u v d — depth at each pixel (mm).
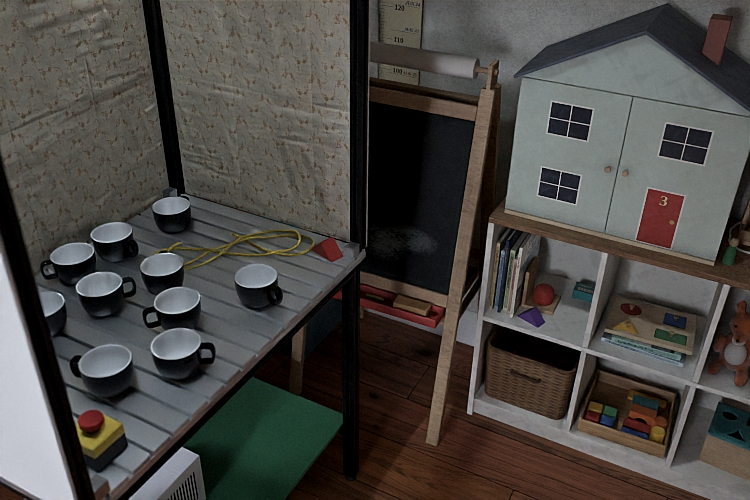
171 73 1865
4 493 2173
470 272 2461
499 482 2239
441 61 1968
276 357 2706
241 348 1493
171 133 1932
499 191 2439
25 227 1636
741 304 1975
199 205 1991
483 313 2251
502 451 2343
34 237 1665
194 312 1504
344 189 1772
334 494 2190
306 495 2186
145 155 1911
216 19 1718
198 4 1722
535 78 1886
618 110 1814
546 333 2189
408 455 2323
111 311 1561
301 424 2115
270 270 1629
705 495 2200
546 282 2414
